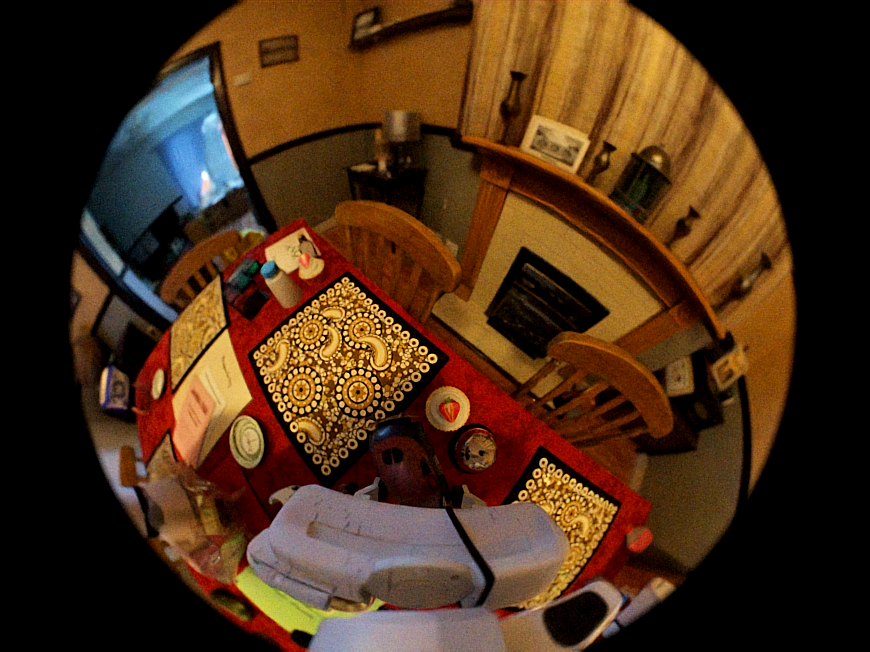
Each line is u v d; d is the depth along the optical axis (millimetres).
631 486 539
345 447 229
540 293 780
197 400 192
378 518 79
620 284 512
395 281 533
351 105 933
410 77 658
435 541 64
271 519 127
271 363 280
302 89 572
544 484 207
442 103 736
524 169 508
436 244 363
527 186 547
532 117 372
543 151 421
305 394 263
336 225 1748
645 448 610
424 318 508
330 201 1519
